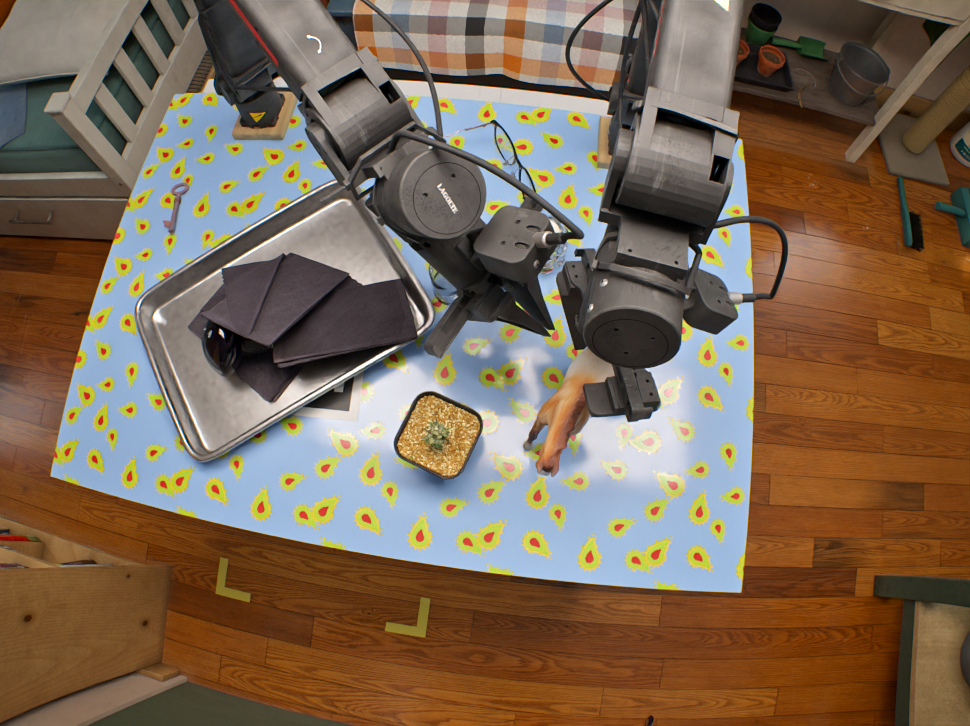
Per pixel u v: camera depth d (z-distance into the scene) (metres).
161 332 0.697
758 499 1.450
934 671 1.110
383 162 0.401
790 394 1.531
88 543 1.425
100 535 1.432
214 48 0.540
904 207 1.678
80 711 0.924
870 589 1.362
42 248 1.706
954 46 1.190
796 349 1.568
